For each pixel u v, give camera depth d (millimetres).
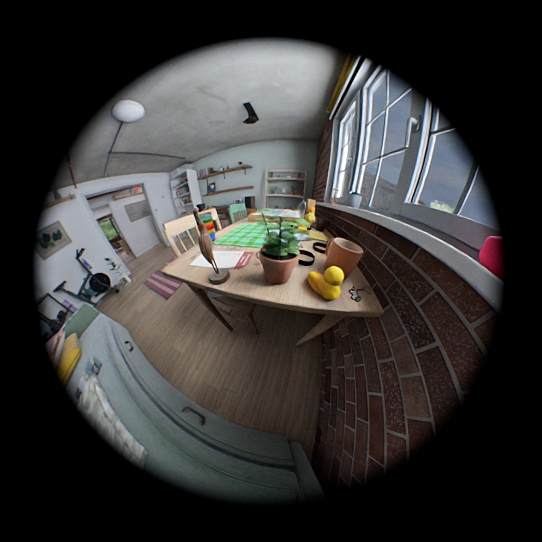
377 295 285
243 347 670
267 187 1831
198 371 473
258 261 294
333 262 217
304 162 1354
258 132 884
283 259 197
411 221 159
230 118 503
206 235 161
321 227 560
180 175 1569
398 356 119
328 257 234
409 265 157
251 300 207
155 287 1067
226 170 1570
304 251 323
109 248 749
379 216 177
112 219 1582
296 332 770
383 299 250
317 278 193
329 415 209
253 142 1192
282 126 727
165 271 258
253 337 739
